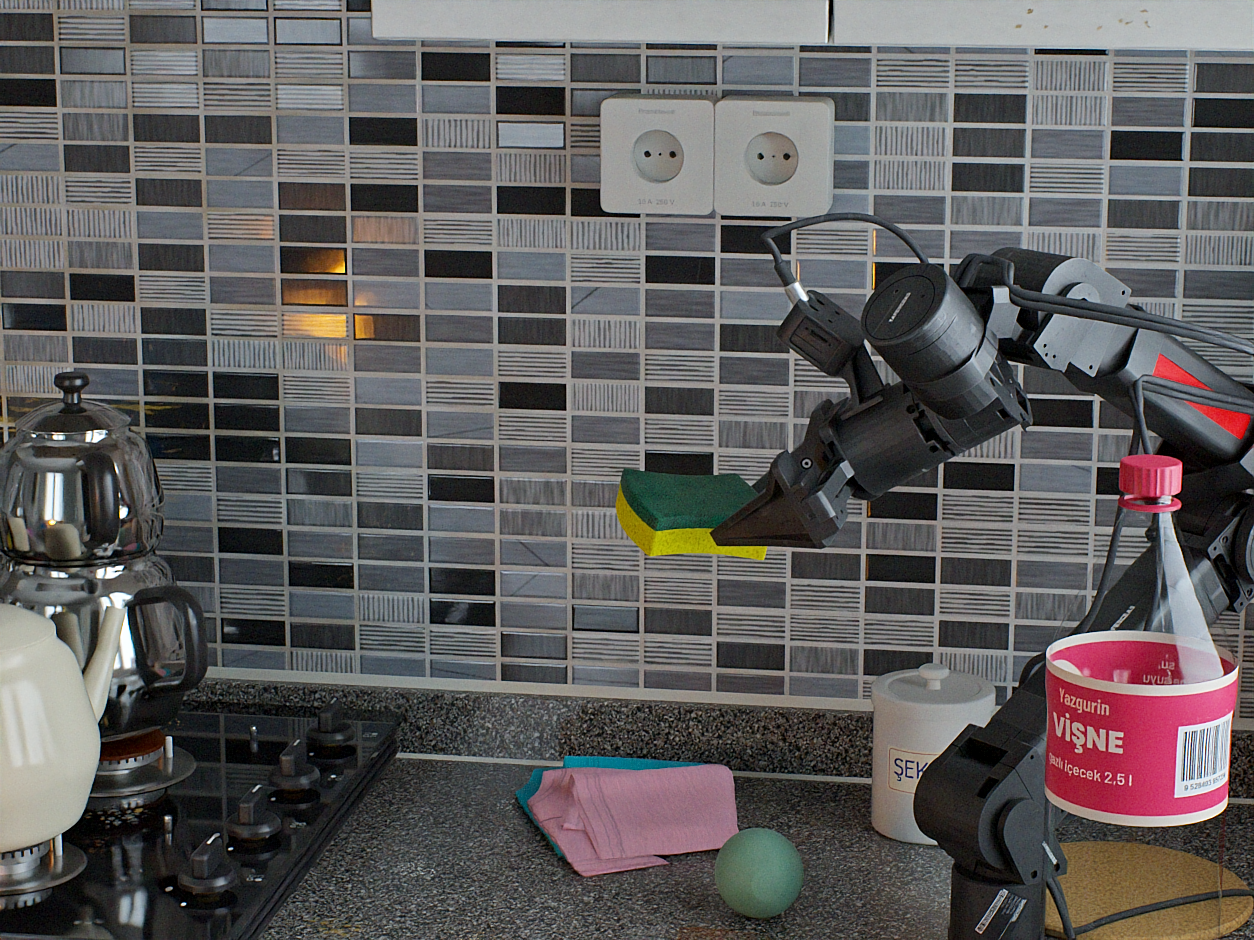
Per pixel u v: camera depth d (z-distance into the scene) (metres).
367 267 2.063
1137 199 1.960
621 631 2.095
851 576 2.056
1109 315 1.588
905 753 1.924
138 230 2.085
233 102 2.051
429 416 2.081
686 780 1.981
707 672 2.091
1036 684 1.737
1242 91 1.931
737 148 1.955
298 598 2.131
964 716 1.913
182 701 2.132
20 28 2.064
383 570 2.115
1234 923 1.778
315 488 2.109
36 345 2.119
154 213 2.080
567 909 1.816
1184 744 1.533
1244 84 1.930
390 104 2.032
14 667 1.695
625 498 1.694
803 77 1.979
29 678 1.696
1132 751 1.533
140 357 2.108
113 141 2.072
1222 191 1.949
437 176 2.038
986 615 2.046
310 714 2.100
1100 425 2.001
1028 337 1.617
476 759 2.114
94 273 2.098
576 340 2.049
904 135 1.976
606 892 1.846
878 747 1.946
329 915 1.805
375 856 1.912
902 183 1.984
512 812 2.001
